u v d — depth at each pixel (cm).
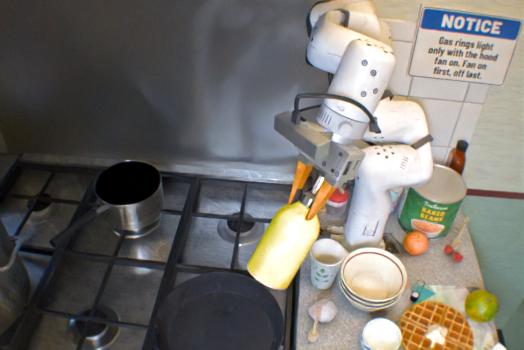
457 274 110.8
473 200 138.7
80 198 134.0
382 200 101.2
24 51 119.2
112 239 122.2
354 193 105.1
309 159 70.7
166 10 108.7
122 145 138.0
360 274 106.9
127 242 121.6
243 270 110.5
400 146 99.3
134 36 114.0
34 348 96.1
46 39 116.3
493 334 97.3
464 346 94.1
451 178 116.5
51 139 139.3
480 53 105.5
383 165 95.9
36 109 132.1
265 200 135.1
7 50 119.4
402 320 99.1
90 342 98.0
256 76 118.4
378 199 100.6
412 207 115.5
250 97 122.7
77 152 141.7
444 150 126.8
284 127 64.1
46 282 105.4
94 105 129.2
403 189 135.0
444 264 113.3
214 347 94.0
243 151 134.9
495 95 114.3
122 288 110.2
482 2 98.9
